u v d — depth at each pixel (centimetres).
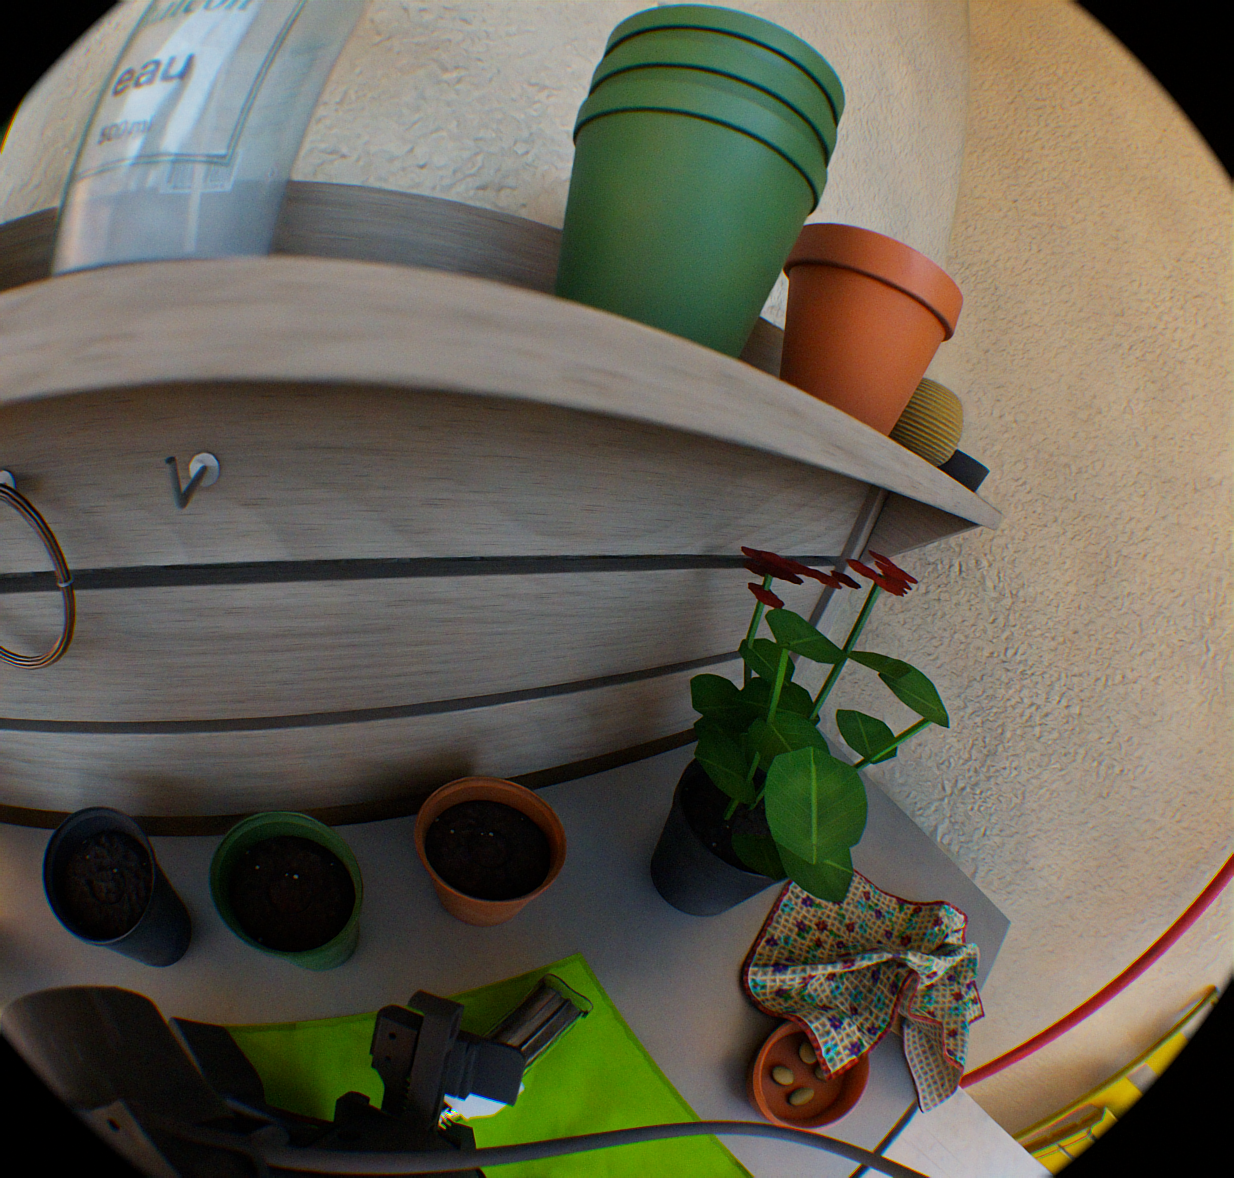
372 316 5.9
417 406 19.1
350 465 18.8
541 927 26.4
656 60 7.3
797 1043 19.1
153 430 12.7
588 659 33.9
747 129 8.0
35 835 11.6
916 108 23.6
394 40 10.3
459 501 22.7
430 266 16.9
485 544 24.7
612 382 8.7
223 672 19.8
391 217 14.7
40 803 13.2
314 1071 11.9
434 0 9.2
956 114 25.3
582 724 38.0
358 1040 15.0
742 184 9.2
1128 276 17.7
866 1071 15.1
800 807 18.6
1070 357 28.1
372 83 11.7
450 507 22.6
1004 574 39.1
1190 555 18.1
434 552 23.4
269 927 15.2
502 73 14.2
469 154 16.8
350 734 26.5
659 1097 15.8
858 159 25.9
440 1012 10.5
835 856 21.1
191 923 16.0
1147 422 21.2
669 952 26.3
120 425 11.5
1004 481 38.4
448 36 11.3
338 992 17.4
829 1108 13.5
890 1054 17.2
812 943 27.2
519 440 22.6
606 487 26.7
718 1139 12.7
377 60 10.8
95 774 16.3
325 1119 9.2
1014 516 37.7
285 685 22.3
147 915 10.9
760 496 34.1
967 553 43.2
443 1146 6.4
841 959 22.9
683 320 11.7
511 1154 5.5
